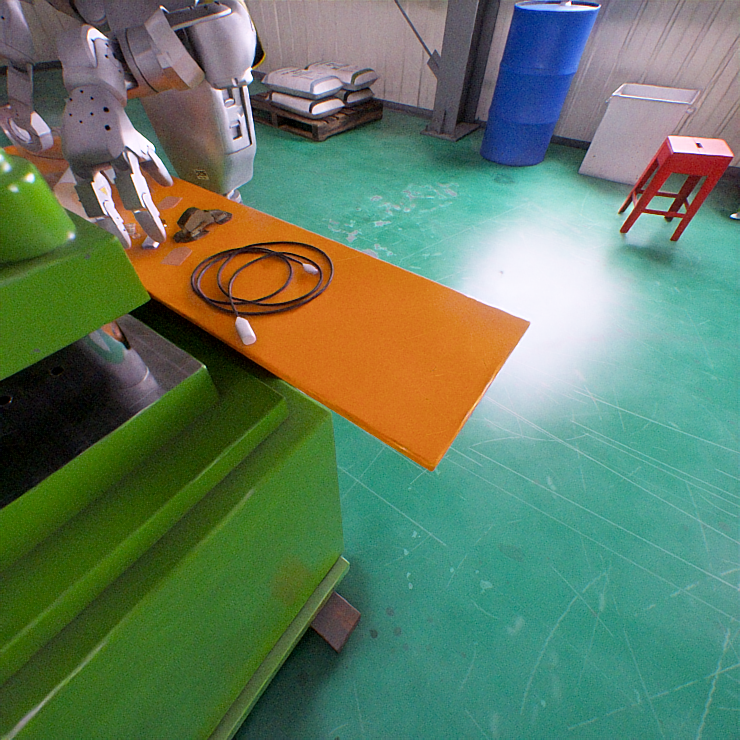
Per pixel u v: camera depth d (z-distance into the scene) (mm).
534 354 1688
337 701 911
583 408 1495
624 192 2809
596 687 938
